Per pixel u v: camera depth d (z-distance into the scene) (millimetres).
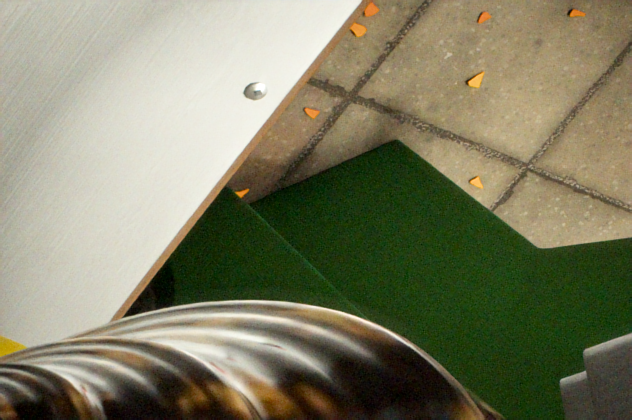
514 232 1338
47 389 85
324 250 1379
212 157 417
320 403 89
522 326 1256
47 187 403
